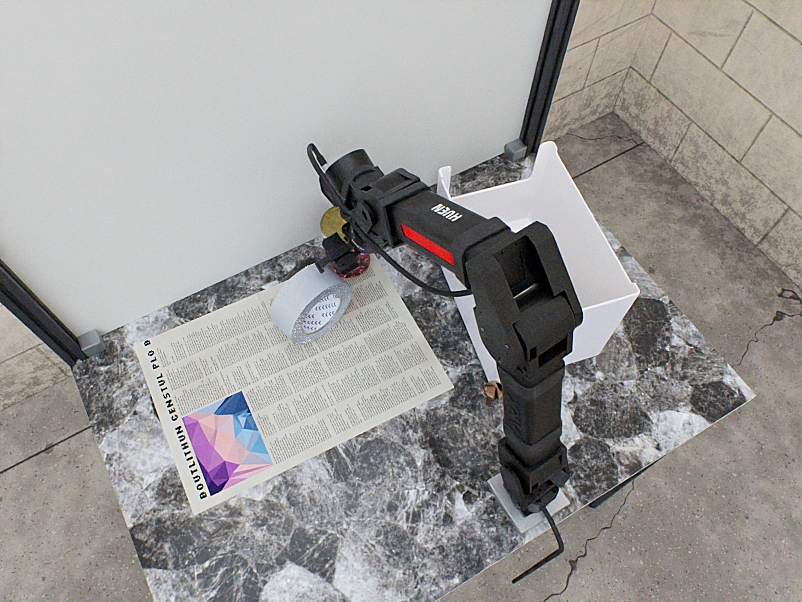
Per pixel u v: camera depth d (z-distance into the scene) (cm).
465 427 96.3
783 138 180.9
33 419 178.7
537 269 62.9
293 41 78.0
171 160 82.8
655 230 210.5
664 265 204.0
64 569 160.0
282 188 98.0
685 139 212.3
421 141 106.6
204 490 91.6
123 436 95.4
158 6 66.1
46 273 87.0
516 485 79.4
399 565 86.9
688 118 207.1
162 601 84.7
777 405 181.5
